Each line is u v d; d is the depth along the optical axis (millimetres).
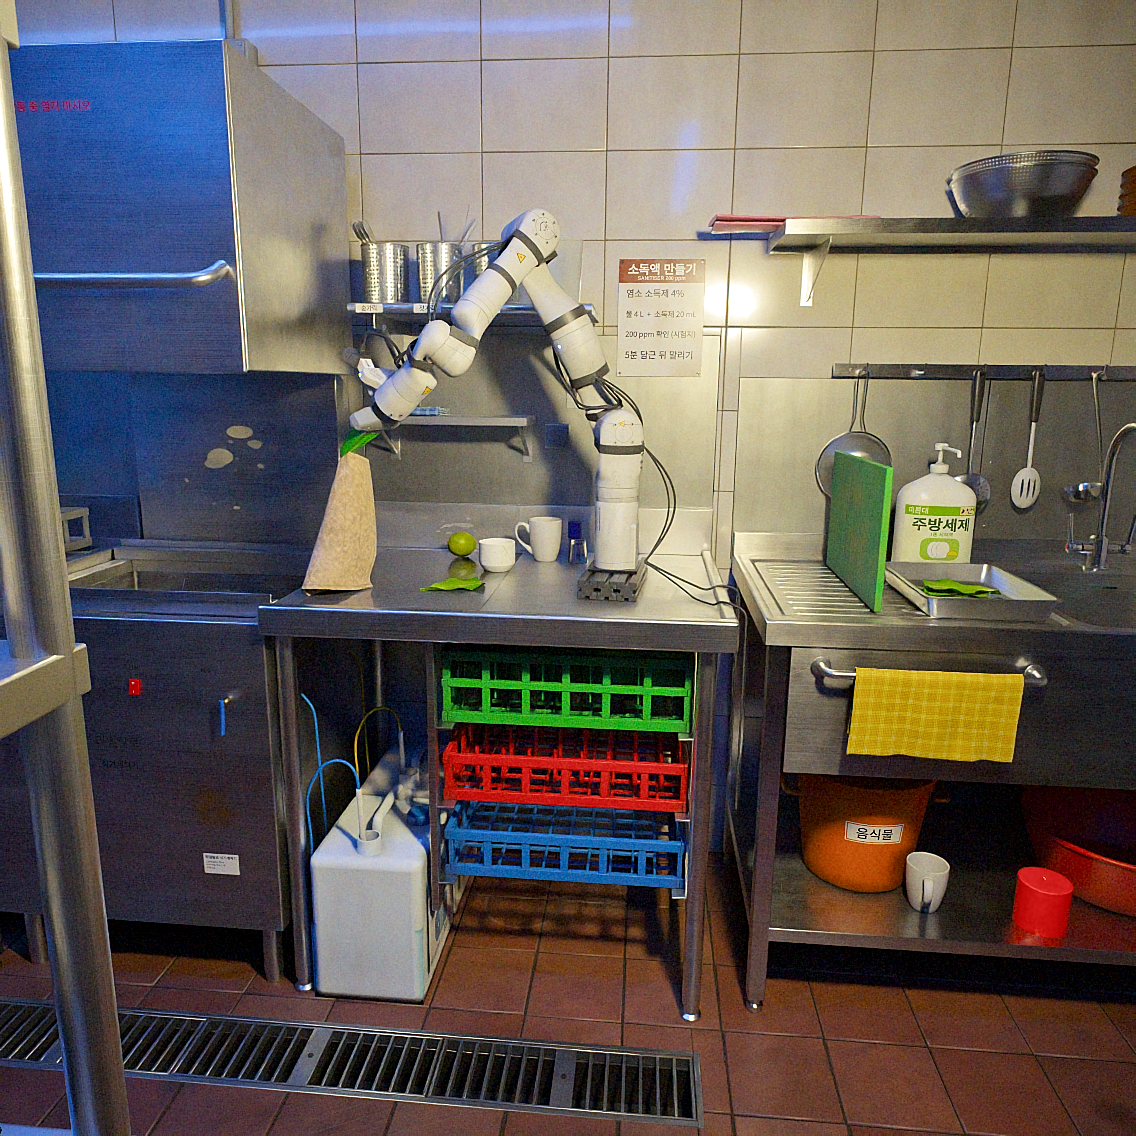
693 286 2061
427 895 1769
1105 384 2023
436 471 2219
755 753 2295
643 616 1542
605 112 2004
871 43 1922
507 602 1687
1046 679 1495
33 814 565
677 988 1830
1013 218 1715
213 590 2201
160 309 1518
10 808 1767
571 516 2187
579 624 1535
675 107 1987
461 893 2118
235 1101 1530
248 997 1790
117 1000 1777
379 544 2251
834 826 1817
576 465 2181
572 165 2035
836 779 1782
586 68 1989
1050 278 1987
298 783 1714
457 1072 1688
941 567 1900
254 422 2149
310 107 2064
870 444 2014
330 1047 1705
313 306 1828
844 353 2064
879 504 1616
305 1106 1521
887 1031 1714
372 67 2032
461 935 2000
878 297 2031
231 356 1524
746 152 1993
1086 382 2026
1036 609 1582
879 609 1631
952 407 2066
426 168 2067
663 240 2054
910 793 1757
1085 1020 1750
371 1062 1644
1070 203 1750
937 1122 1502
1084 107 1908
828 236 1877
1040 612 1584
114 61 1439
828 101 1954
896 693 1509
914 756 1531
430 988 1822
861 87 1942
